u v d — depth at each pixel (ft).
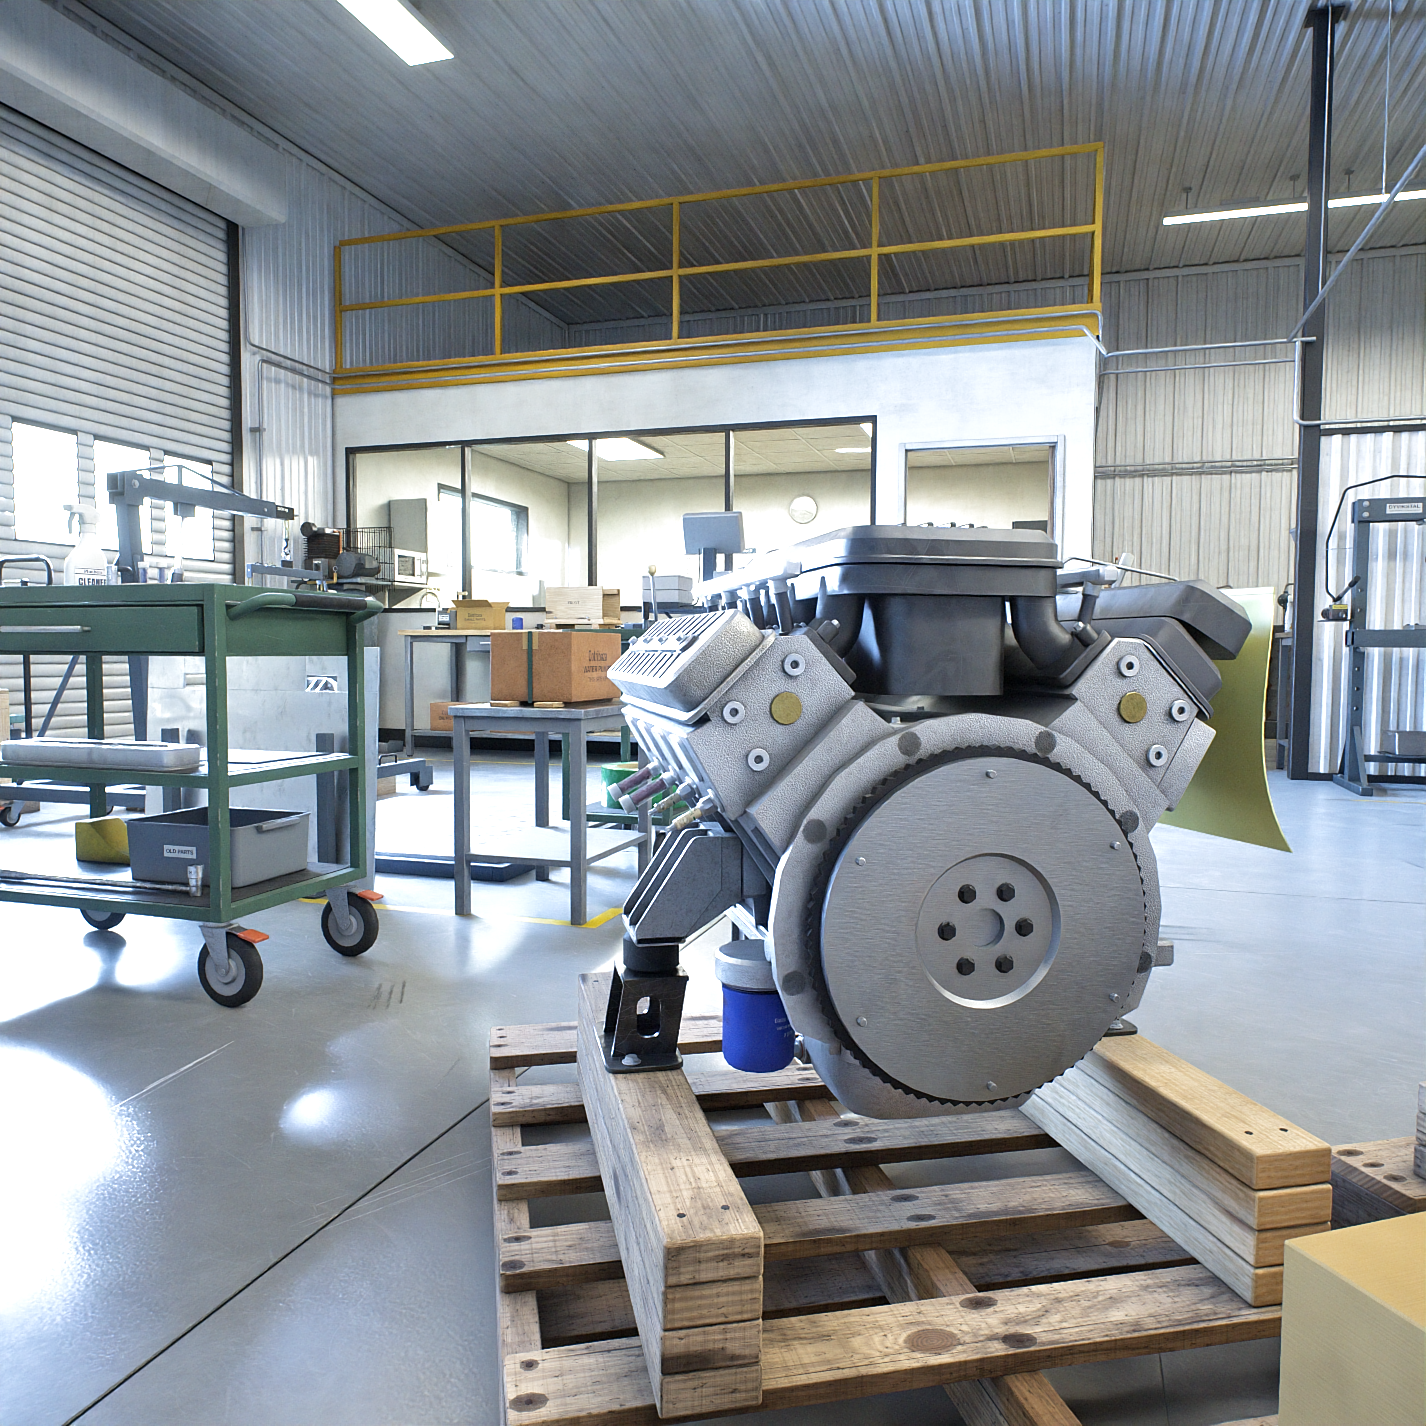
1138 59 22.766
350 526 28.423
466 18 21.452
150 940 9.381
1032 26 21.617
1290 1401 2.243
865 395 24.174
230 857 8.083
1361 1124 5.836
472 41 22.266
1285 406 34.242
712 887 4.148
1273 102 24.489
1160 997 7.973
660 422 25.663
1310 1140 3.513
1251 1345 3.965
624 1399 3.012
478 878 11.908
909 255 34.081
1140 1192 4.022
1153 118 25.319
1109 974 3.515
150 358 22.484
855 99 24.521
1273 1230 3.450
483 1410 3.605
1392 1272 2.136
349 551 26.610
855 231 32.217
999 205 30.125
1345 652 21.462
